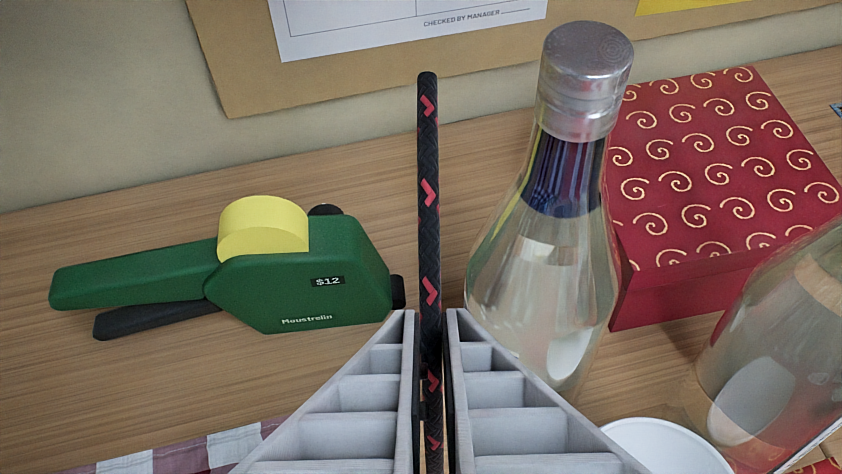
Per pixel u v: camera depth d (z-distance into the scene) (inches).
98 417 18.29
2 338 19.76
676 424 15.45
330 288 17.92
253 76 20.40
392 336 5.57
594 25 9.24
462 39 21.30
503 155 23.54
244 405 18.41
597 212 10.97
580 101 9.00
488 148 23.75
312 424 4.14
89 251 21.52
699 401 15.08
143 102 20.70
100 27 18.44
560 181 10.27
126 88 20.16
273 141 23.29
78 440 17.93
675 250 16.80
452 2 20.10
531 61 23.41
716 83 20.28
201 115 21.65
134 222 22.16
